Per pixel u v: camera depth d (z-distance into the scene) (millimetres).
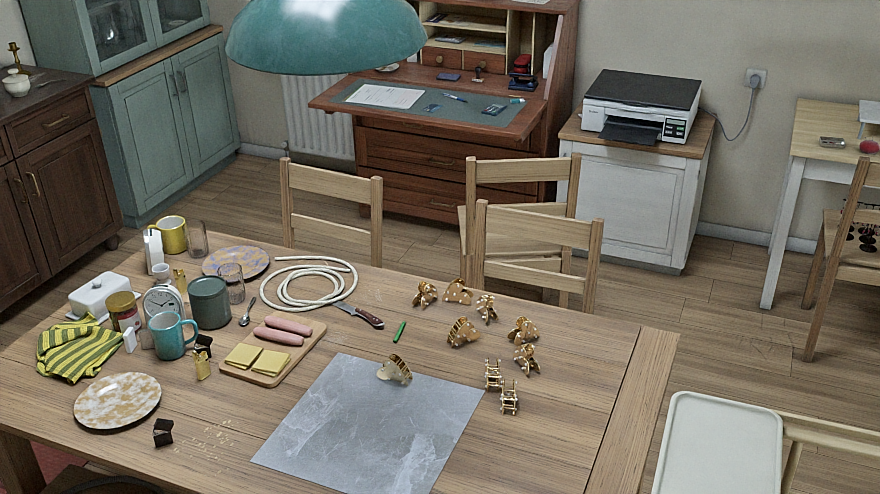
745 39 3475
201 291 2154
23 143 3316
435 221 4150
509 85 3587
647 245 3630
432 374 2012
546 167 2763
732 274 3693
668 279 3669
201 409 1923
